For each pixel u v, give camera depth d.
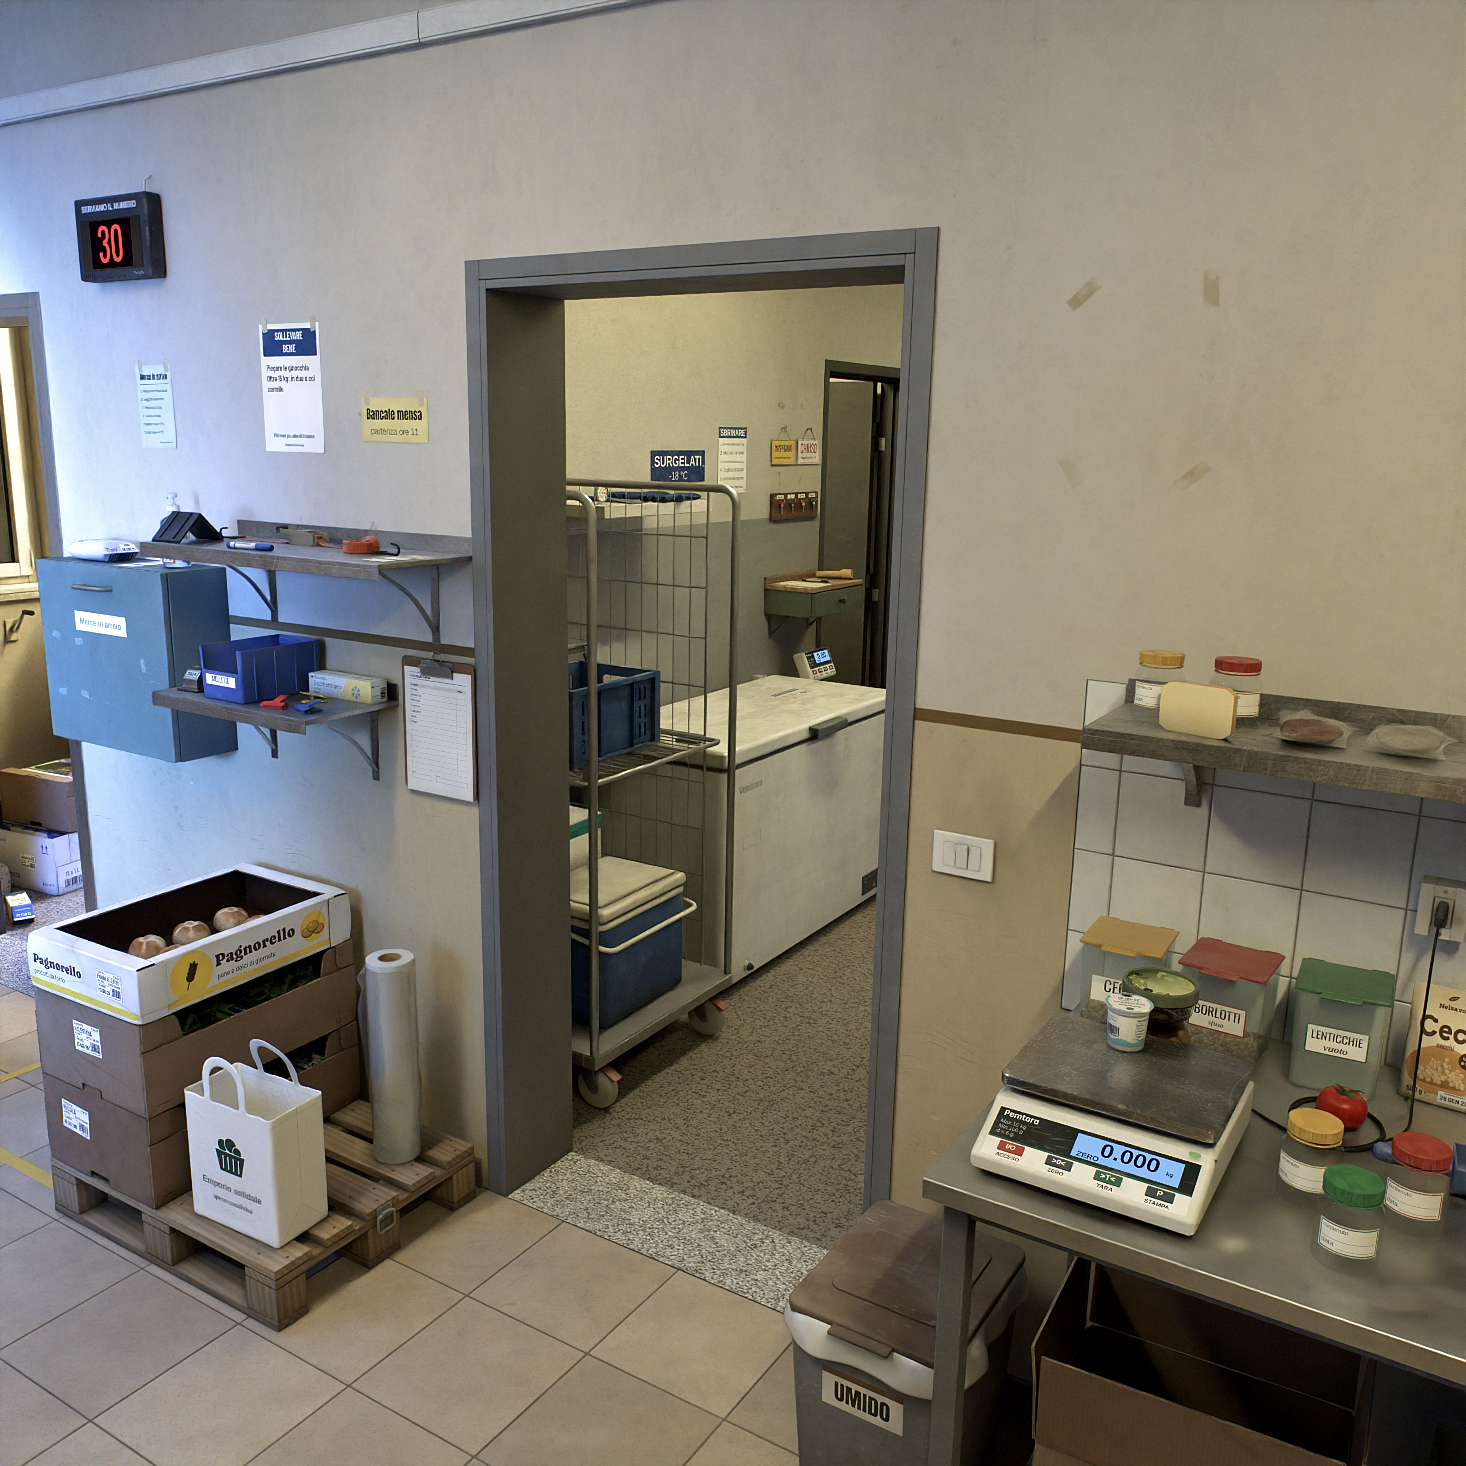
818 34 2.255
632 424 4.639
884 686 6.979
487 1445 2.431
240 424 3.237
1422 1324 1.438
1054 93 2.064
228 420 3.258
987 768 2.331
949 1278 1.747
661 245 2.498
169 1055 2.867
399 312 2.888
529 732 3.052
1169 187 1.998
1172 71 1.967
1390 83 1.822
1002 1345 2.339
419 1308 2.804
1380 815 1.997
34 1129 3.484
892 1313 2.193
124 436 3.494
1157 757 1.923
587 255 2.586
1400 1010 2.032
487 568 2.876
